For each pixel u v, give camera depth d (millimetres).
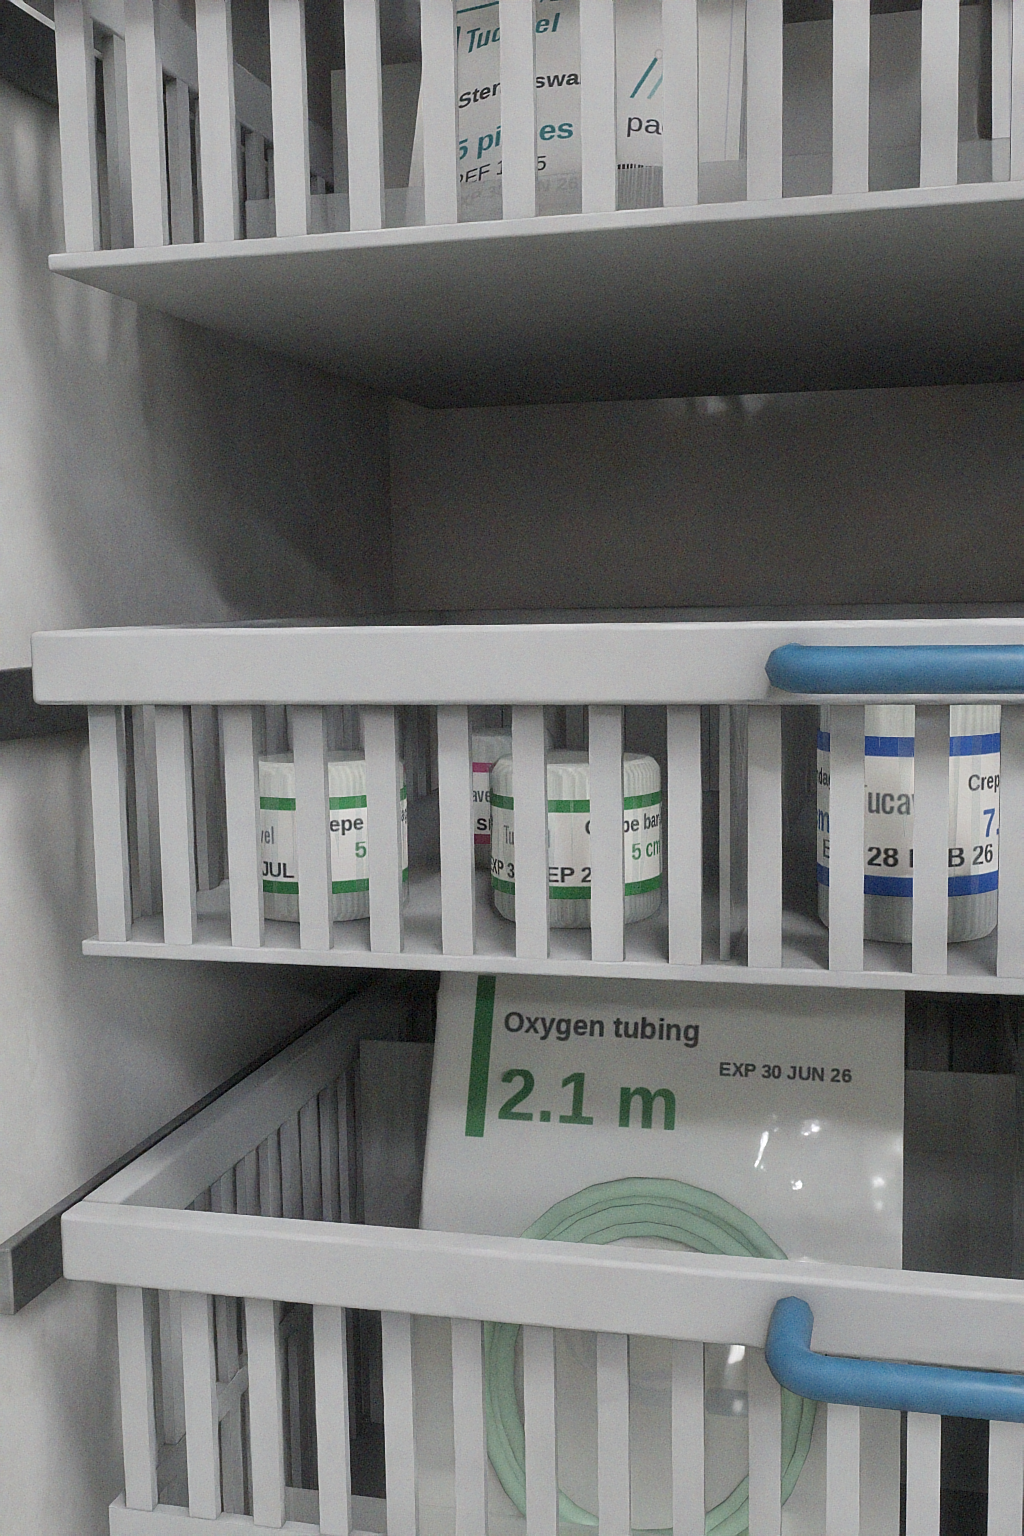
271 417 706
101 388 557
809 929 484
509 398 792
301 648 451
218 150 449
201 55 447
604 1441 465
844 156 409
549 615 827
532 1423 470
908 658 373
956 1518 656
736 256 462
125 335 574
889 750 456
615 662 429
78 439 542
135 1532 507
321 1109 686
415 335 593
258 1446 493
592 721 441
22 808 510
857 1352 435
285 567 723
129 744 580
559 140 581
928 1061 833
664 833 679
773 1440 452
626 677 429
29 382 512
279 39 441
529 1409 470
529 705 445
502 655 437
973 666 369
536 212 431
